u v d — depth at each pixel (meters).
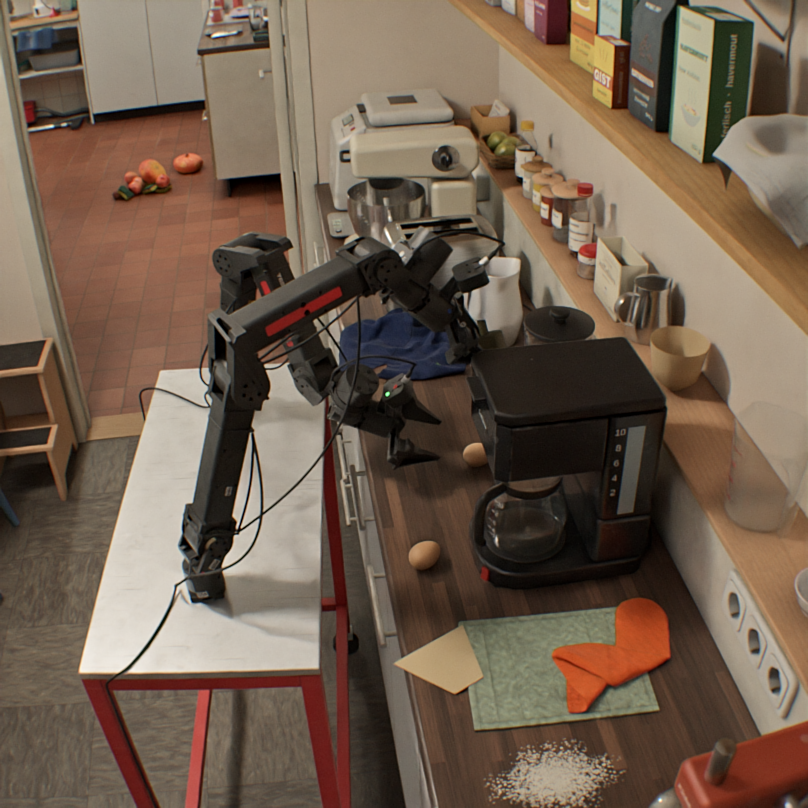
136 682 1.322
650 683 1.274
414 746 1.503
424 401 1.893
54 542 2.903
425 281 1.377
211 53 4.832
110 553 1.523
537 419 1.258
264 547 1.529
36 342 3.061
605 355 1.369
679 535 1.448
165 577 1.474
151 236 4.909
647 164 1.154
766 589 1.175
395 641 1.670
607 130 1.282
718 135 1.124
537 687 1.281
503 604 1.424
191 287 4.370
